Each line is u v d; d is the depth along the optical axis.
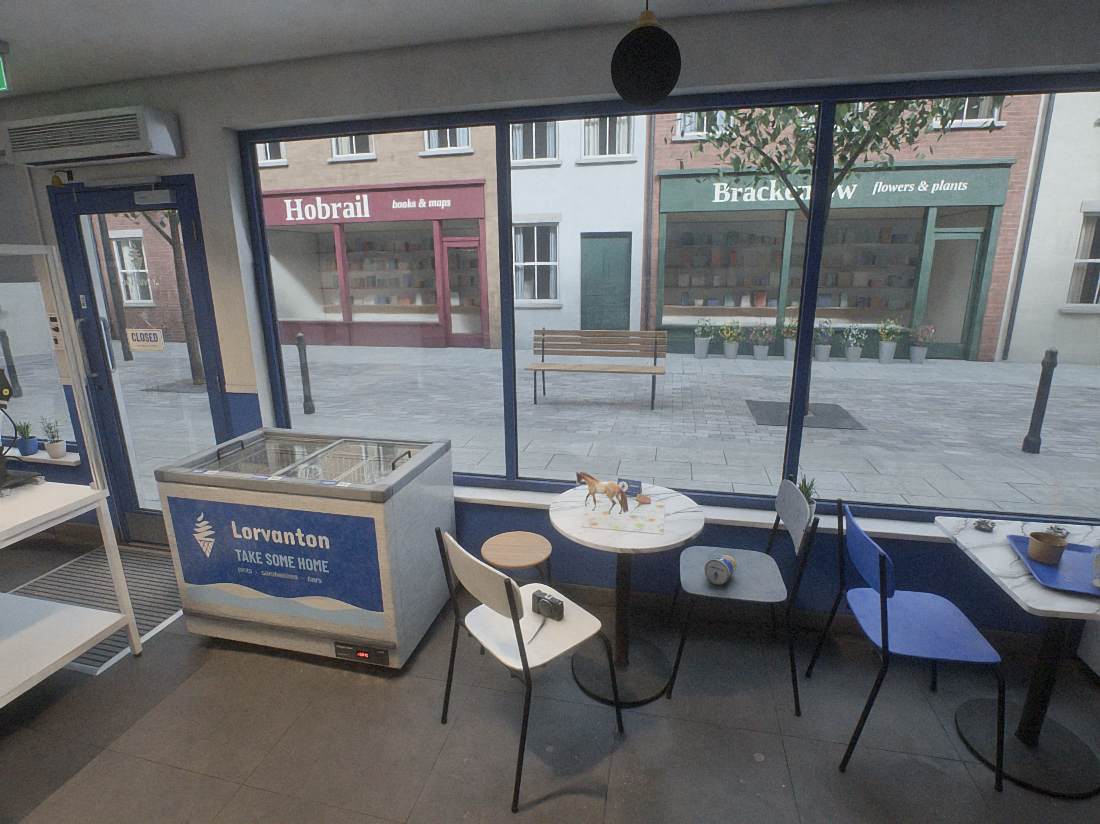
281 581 2.262
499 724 2.046
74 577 3.031
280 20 2.041
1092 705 2.064
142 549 3.346
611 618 2.663
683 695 2.174
